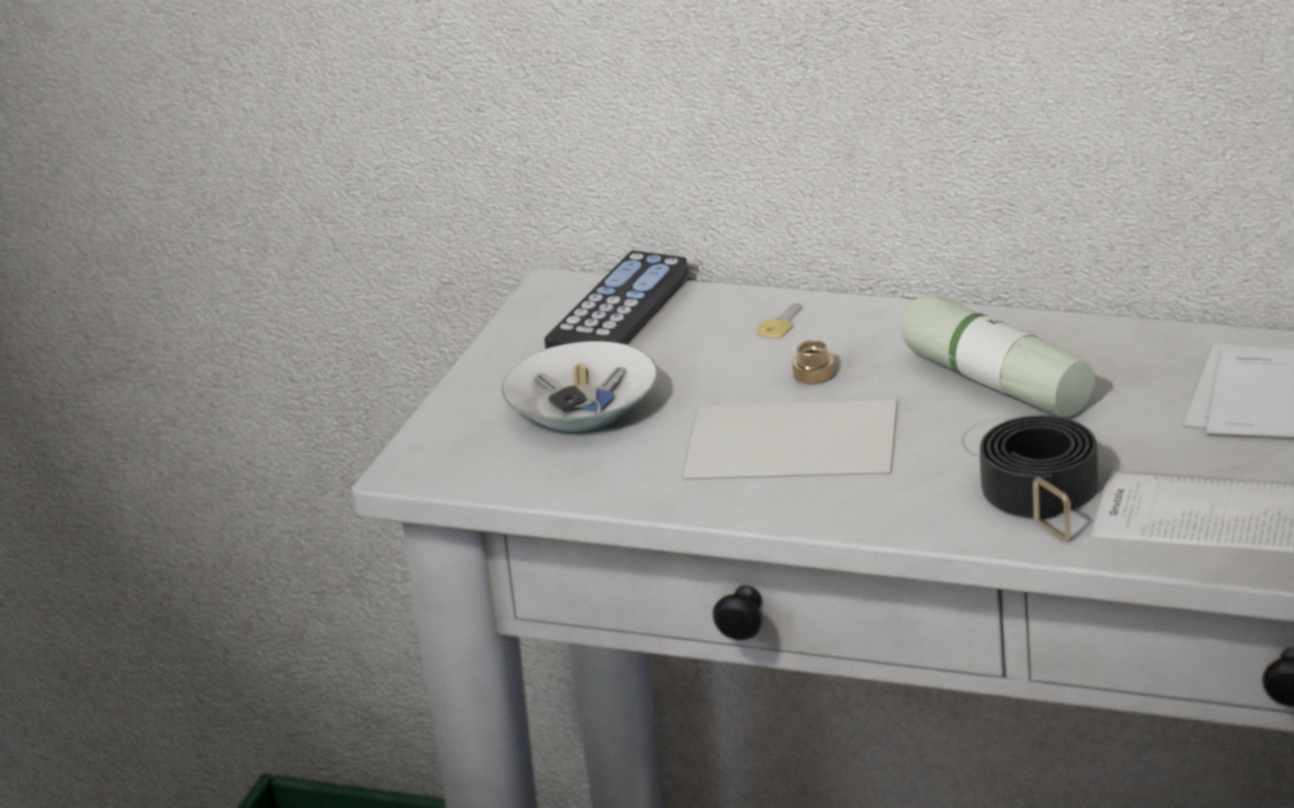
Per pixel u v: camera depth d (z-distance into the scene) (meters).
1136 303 2.154
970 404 2.041
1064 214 2.143
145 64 2.333
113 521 2.528
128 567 2.543
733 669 2.392
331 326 2.379
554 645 2.438
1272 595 1.808
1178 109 2.084
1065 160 2.126
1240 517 1.883
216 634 2.543
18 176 2.414
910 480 1.954
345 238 2.341
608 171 2.244
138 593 2.551
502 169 2.272
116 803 2.657
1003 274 2.177
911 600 1.936
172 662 2.571
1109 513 1.898
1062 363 1.997
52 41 2.351
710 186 2.222
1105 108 2.100
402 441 2.046
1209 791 2.301
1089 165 2.122
